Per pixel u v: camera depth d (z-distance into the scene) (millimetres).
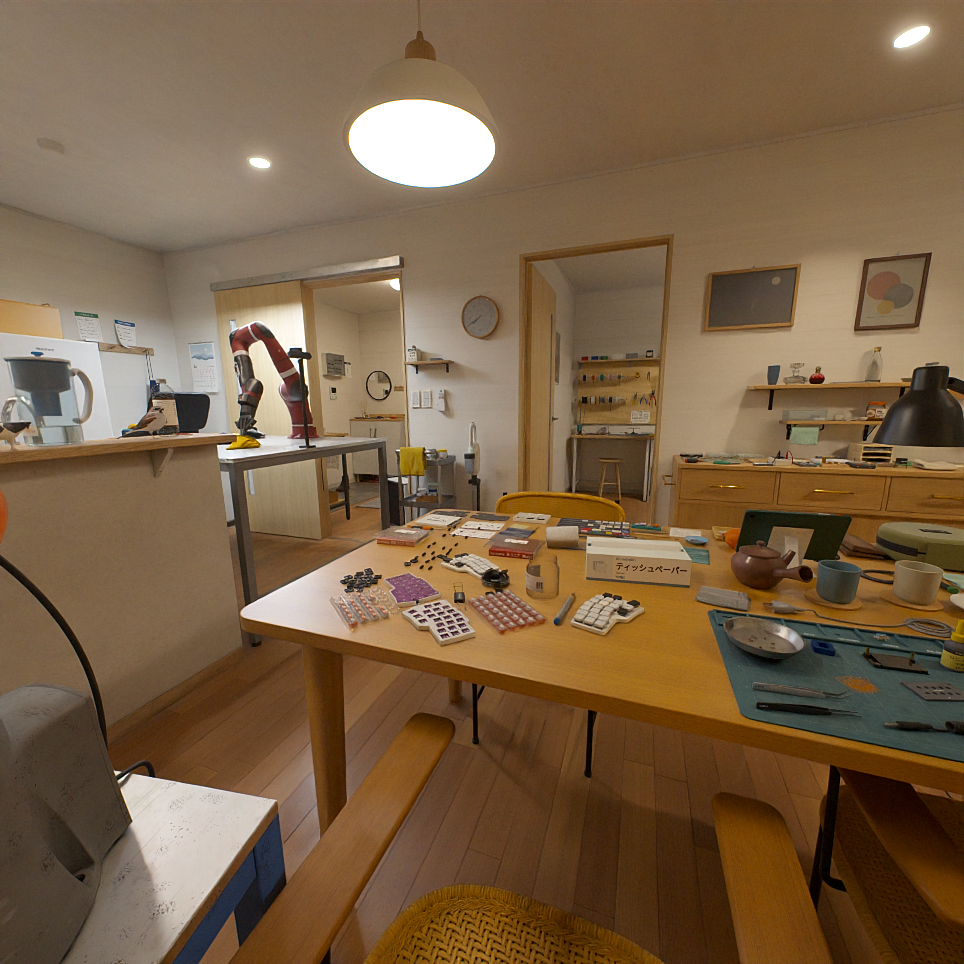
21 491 1203
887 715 534
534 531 1324
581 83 1772
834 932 912
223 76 1715
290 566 3026
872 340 2165
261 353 3455
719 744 1415
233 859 403
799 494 2044
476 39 1553
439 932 570
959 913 417
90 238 3207
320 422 3529
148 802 461
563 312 4489
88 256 3201
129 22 1471
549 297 3294
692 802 1211
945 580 937
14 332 2493
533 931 566
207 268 3548
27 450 1134
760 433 2406
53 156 2178
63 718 389
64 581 1305
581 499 1549
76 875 378
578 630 746
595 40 1563
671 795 1233
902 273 2073
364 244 3026
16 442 1330
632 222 2435
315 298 5271
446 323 2923
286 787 1272
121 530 1442
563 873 1032
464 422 3008
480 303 2792
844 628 734
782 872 455
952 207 1981
